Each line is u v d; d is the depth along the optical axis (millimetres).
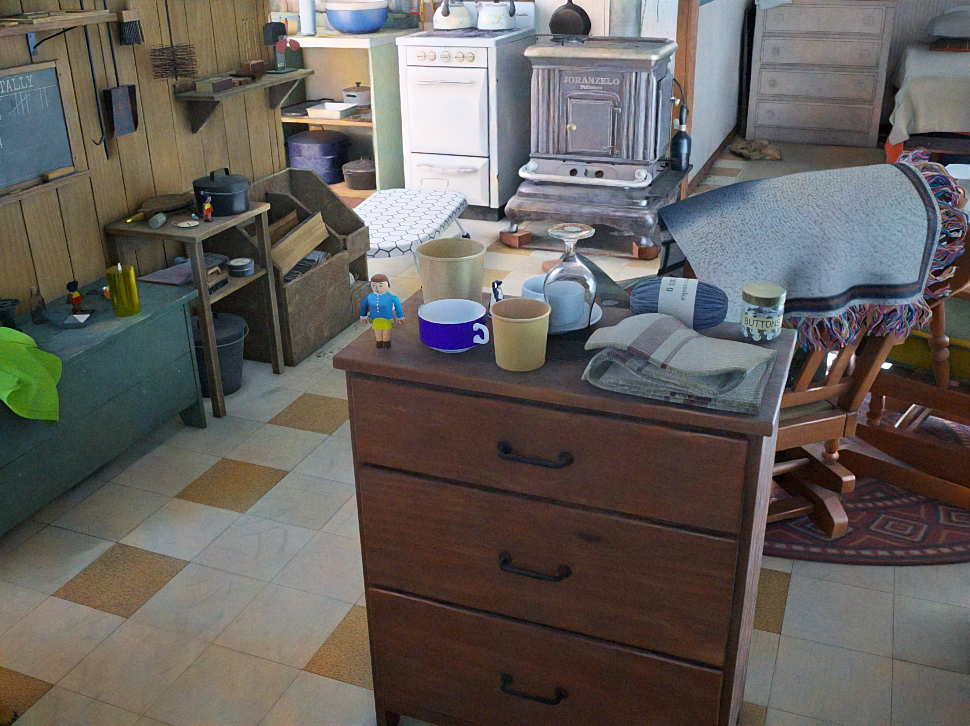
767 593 2186
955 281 1921
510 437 1418
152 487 2662
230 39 3348
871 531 2389
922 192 1794
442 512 1523
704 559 1375
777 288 1489
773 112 6573
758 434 1265
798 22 6290
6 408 2244
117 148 2915
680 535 1374
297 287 3321
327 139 5349
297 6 5543
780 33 6372
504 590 1538
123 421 2631
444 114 4774
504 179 4920
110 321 2588
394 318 1491
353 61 5557
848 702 1870
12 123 2525
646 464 1349
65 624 2134
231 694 1929
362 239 3711
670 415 1302
